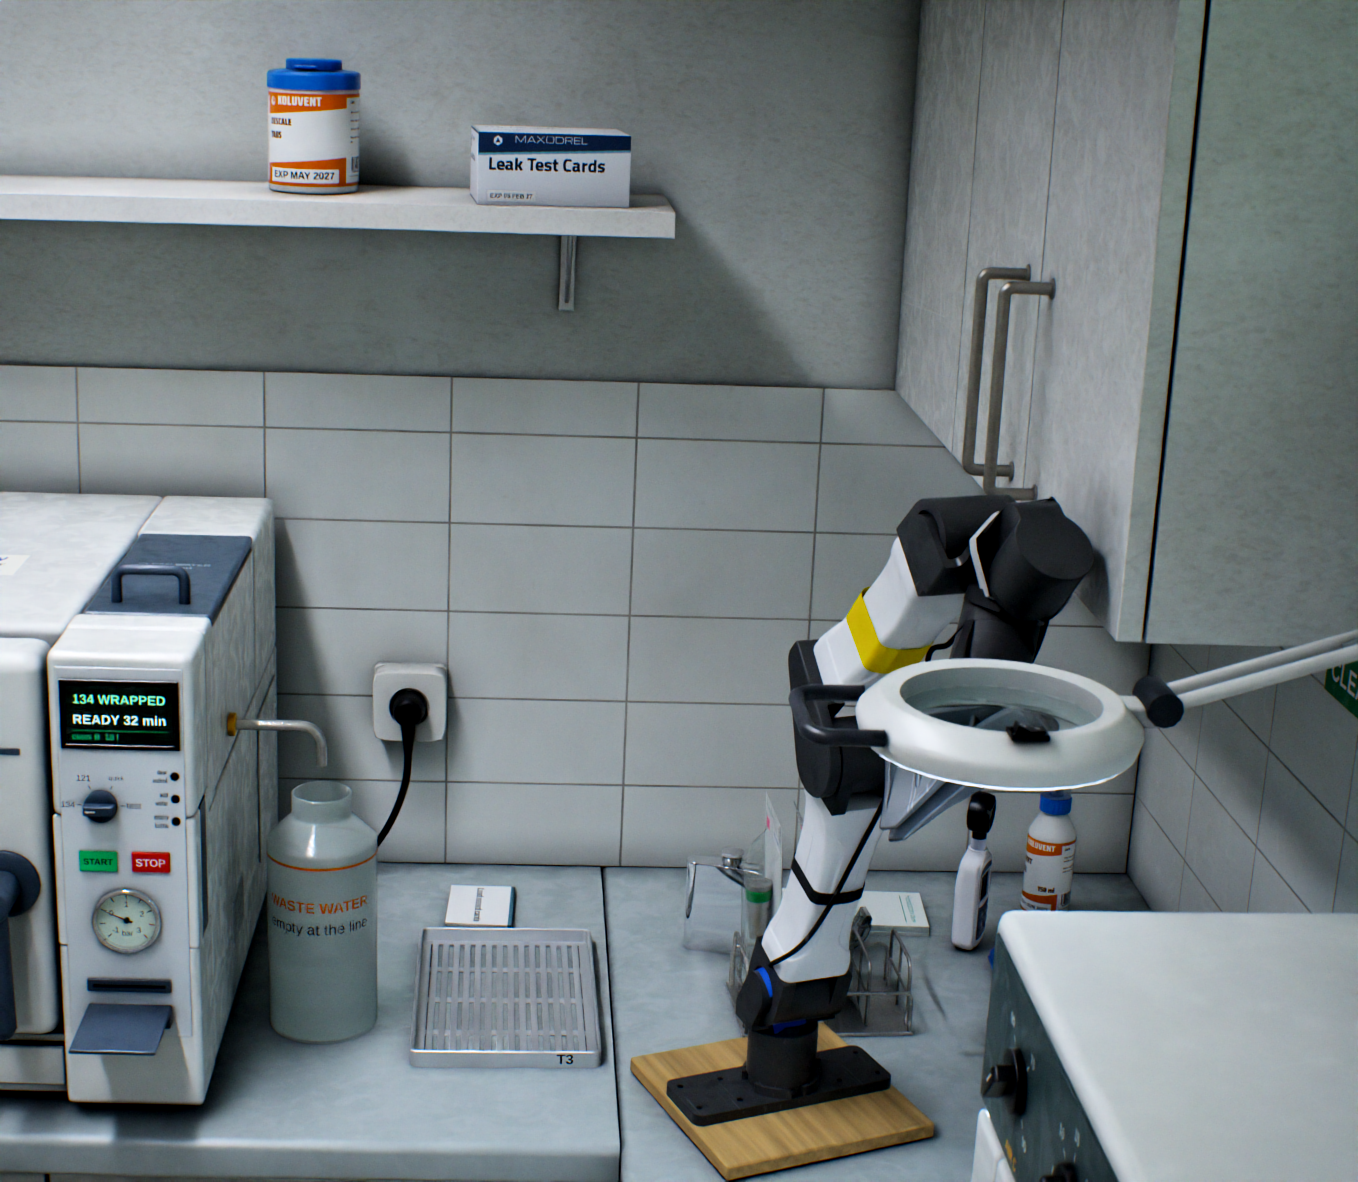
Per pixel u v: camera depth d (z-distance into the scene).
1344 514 1.377
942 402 2.008
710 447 2.277
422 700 2.293
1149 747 2.366
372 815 2.371
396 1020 2.022
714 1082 1.878
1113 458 1.411
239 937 2.031
